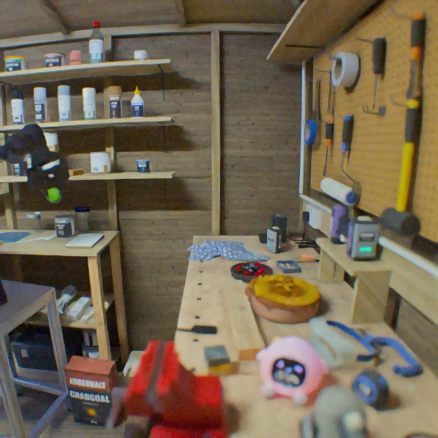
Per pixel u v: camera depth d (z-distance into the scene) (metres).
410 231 0.675
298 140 1.729
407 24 0.676
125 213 1.862
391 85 0.773
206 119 1.727
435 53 0.590
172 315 1.997
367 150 0.933
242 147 1.752
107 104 1.684
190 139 1.754
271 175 1.779
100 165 1.589
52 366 1.731
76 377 1.420
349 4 0.876
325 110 1.288
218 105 1.664
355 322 0.849
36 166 1.337
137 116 1.596
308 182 1.734
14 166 1.628
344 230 0.971
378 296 0.829
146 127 1.749
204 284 1.158
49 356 1.711
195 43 1.636
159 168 1.797
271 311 0.880
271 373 0.595
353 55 0.945
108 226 1.884
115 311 2.009
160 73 1.680
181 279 1.939
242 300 0.949
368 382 0.548
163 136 1.756
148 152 1.779
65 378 1.502
